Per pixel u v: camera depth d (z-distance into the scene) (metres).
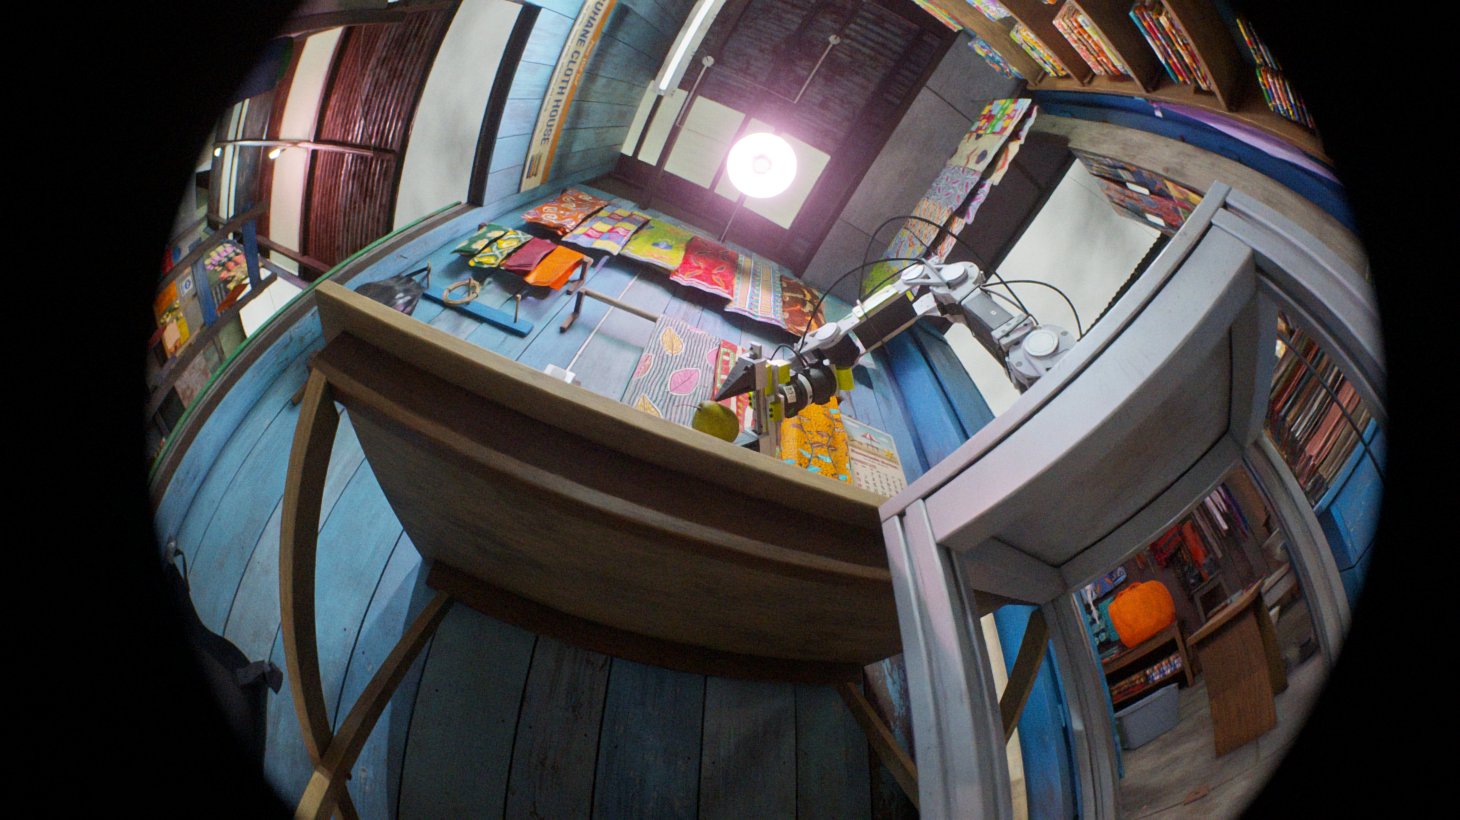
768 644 0.628
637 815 0.389
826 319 2.025
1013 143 1.248
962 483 0.228
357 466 0.518
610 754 0.462
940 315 0.598
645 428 0.265
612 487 0.252
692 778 0.487
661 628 0.581
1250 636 0.286
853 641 0.626
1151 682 1.324
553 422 0.259
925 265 0.599
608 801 0.390
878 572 0.312
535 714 0.451
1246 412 0.156
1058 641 0.315
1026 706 0.755
